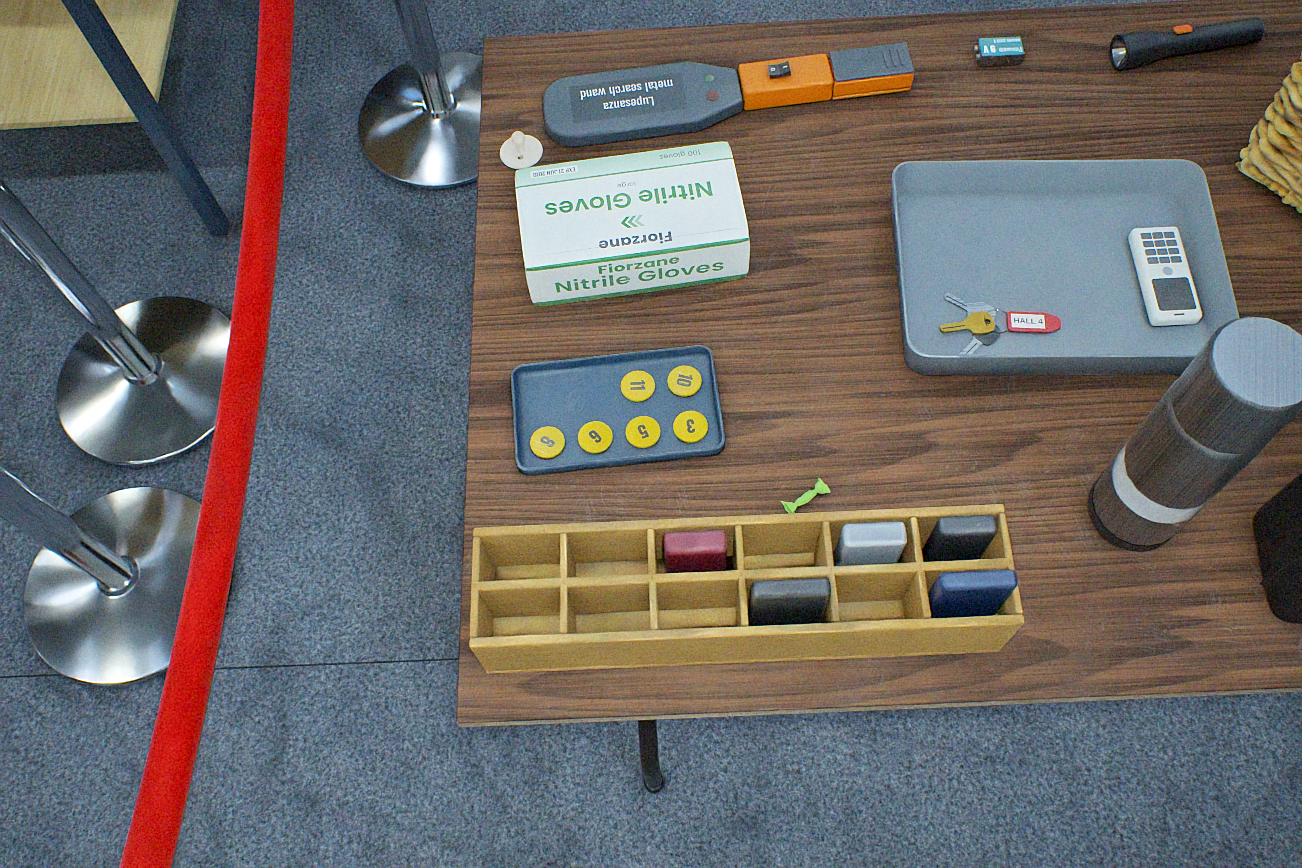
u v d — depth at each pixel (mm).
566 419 1072
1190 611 972
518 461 1041
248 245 1161
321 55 2306
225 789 1686
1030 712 1687
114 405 1933
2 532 1880
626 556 992
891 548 910
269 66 1231
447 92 2134
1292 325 1087
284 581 1823
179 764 907
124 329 1836
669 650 924
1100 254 1127
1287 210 1144
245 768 1698
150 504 1863
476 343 1115
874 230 1153
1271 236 1131
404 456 1910
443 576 1816
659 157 1122
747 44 1268
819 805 1642
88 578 1793
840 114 1220
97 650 1756
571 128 1200
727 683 962
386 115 2191
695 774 1668
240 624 1795
